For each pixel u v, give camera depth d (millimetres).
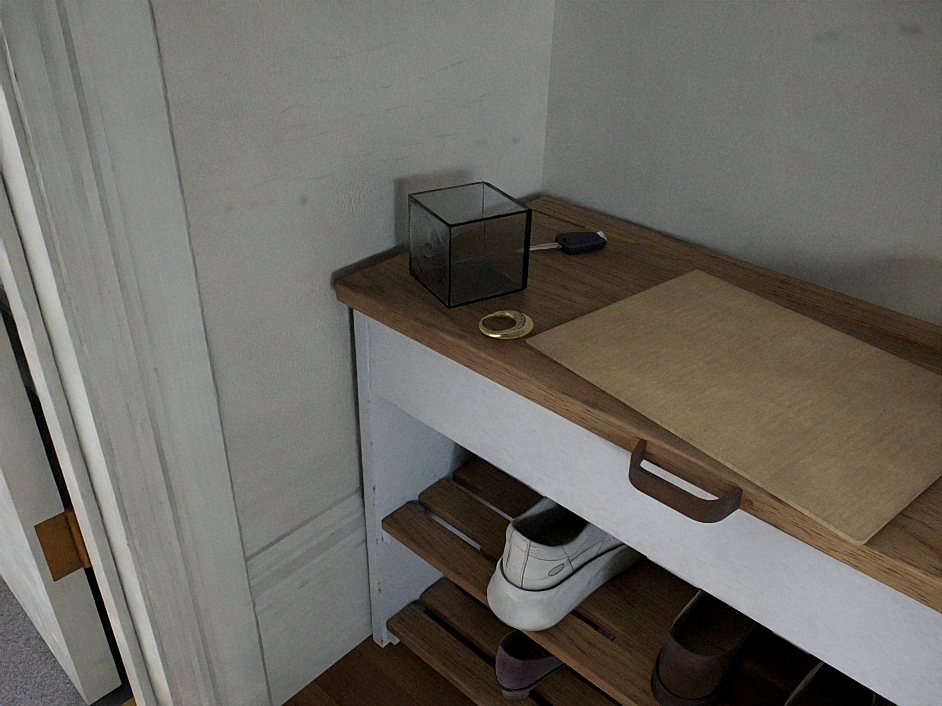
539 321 659
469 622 955
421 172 784
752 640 722
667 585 798
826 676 696
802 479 491
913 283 698
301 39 627
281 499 809
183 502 696
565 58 854
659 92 795
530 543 708
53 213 524
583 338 631
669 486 495
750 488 490
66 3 481
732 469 502
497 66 809
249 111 616
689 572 575
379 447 819
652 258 771
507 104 842
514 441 655
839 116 688
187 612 742
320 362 777
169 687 788
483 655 968
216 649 800
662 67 783
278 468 789
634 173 850
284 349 736
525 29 819
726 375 590
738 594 551
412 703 910
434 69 745
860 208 705
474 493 924
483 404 664
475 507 887
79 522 725
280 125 642
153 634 746
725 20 724
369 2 662
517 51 823
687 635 716
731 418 544
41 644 963
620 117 836
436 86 755
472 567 811
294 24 617
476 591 789
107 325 581
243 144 623
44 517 755
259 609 817
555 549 715
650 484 506
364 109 701
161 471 657
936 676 469
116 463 636
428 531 853
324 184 699
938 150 646
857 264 726
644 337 634
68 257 542
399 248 801
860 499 477
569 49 847
